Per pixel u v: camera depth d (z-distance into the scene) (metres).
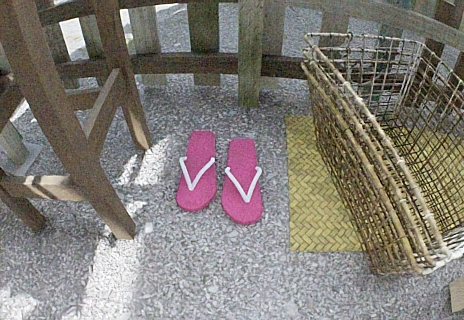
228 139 0.740
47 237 0.543
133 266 0.515
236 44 1.103
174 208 0.607
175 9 1.456
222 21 1.287
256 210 0.585
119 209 0.487
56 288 0.463
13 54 0.206
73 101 0.588
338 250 0.529
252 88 0.769
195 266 0.520
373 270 0.493
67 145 0.322
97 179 0.400
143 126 0.664
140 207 0.607
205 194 0.613
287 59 0.741
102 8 0.411
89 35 0.731
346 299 0.459
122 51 0.494
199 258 0.531
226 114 0.806
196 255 0.535
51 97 0.267
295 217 0.585
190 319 0.448
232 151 0.693
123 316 0.438
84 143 0.358
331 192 0.624
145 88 0.905
